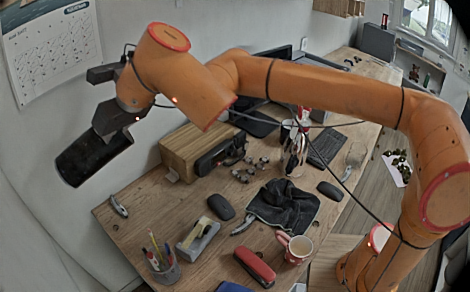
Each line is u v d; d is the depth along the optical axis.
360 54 2.004
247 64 0.410
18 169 0.490
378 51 2.028
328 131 1.088
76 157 0.500
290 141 0.817
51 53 0.445
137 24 0.607
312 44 1.562
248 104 0.968
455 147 0.174
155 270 0.577
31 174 0.533
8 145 0.442
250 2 0.906
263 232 0.727
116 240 0.688
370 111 0.336
